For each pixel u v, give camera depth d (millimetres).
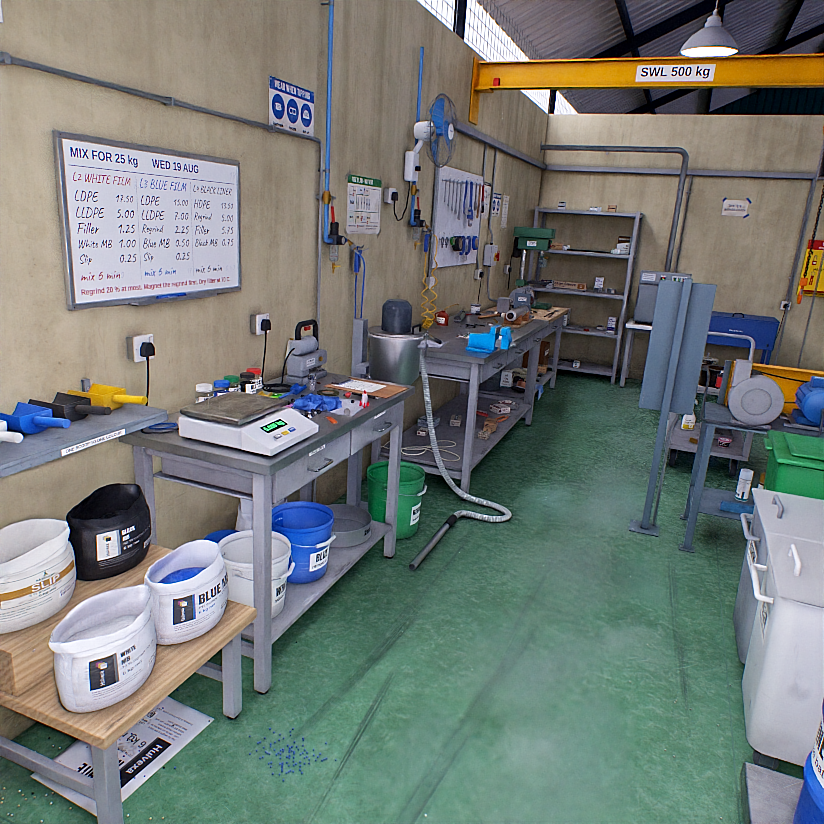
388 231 4004
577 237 7618
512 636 2737
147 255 2230
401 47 3765
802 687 1962
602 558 3439
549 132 7459
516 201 6735
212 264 2544
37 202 1840
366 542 3044
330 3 2932
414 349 3273
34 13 1744
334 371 3648
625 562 3413
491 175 5785
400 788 1972
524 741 2183
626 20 6750
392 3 3579
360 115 3453
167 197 2271
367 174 3632
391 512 3221
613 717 2317
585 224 7551
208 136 2427
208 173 2441
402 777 2011
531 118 6753
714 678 2557
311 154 3082
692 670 2595
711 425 3380
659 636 2802
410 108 4010
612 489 4371
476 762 2085
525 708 2333
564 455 4968
